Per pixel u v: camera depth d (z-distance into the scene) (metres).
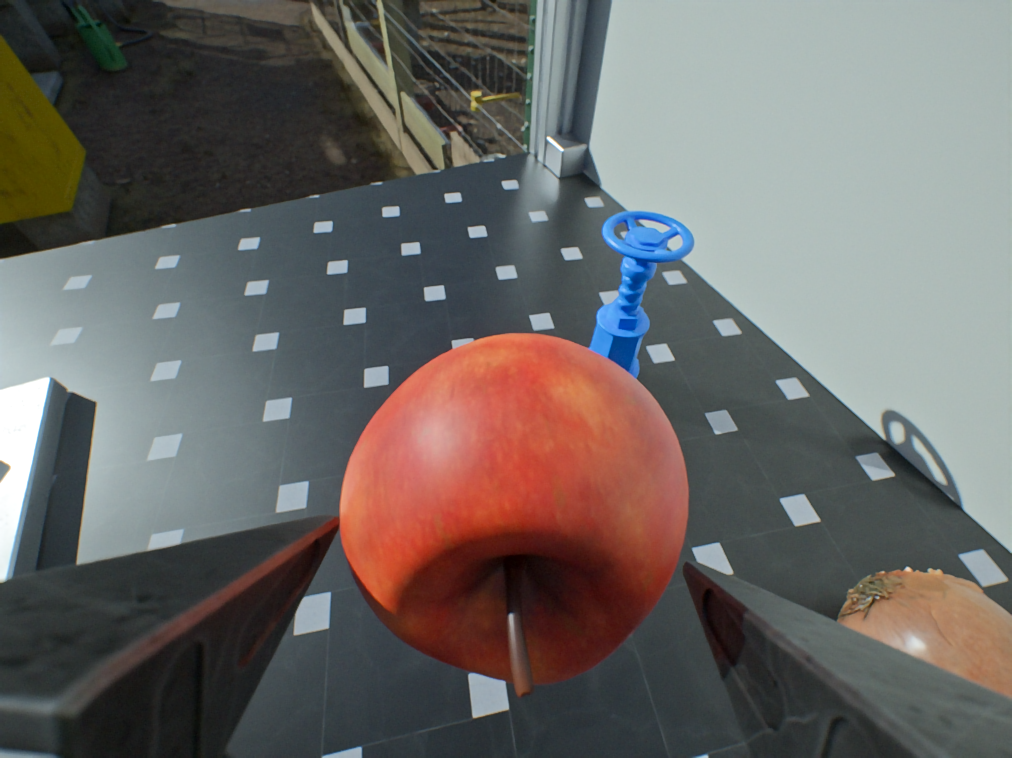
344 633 0.242
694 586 0.090
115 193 2.136
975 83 0.226
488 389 0.075
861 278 0.306
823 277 0.330
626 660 0.238
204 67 3.200
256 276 0.426
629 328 0.301
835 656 0.059
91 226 1.828
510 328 0.391
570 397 0.074
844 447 0.323
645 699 0.227
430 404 0.077
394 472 0.074
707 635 0.083
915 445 0.309
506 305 0.409
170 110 2.735
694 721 0.222
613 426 0.074
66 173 1.741
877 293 0.300
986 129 0.227
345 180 2.263
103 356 0.360
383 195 0.522
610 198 0.530
